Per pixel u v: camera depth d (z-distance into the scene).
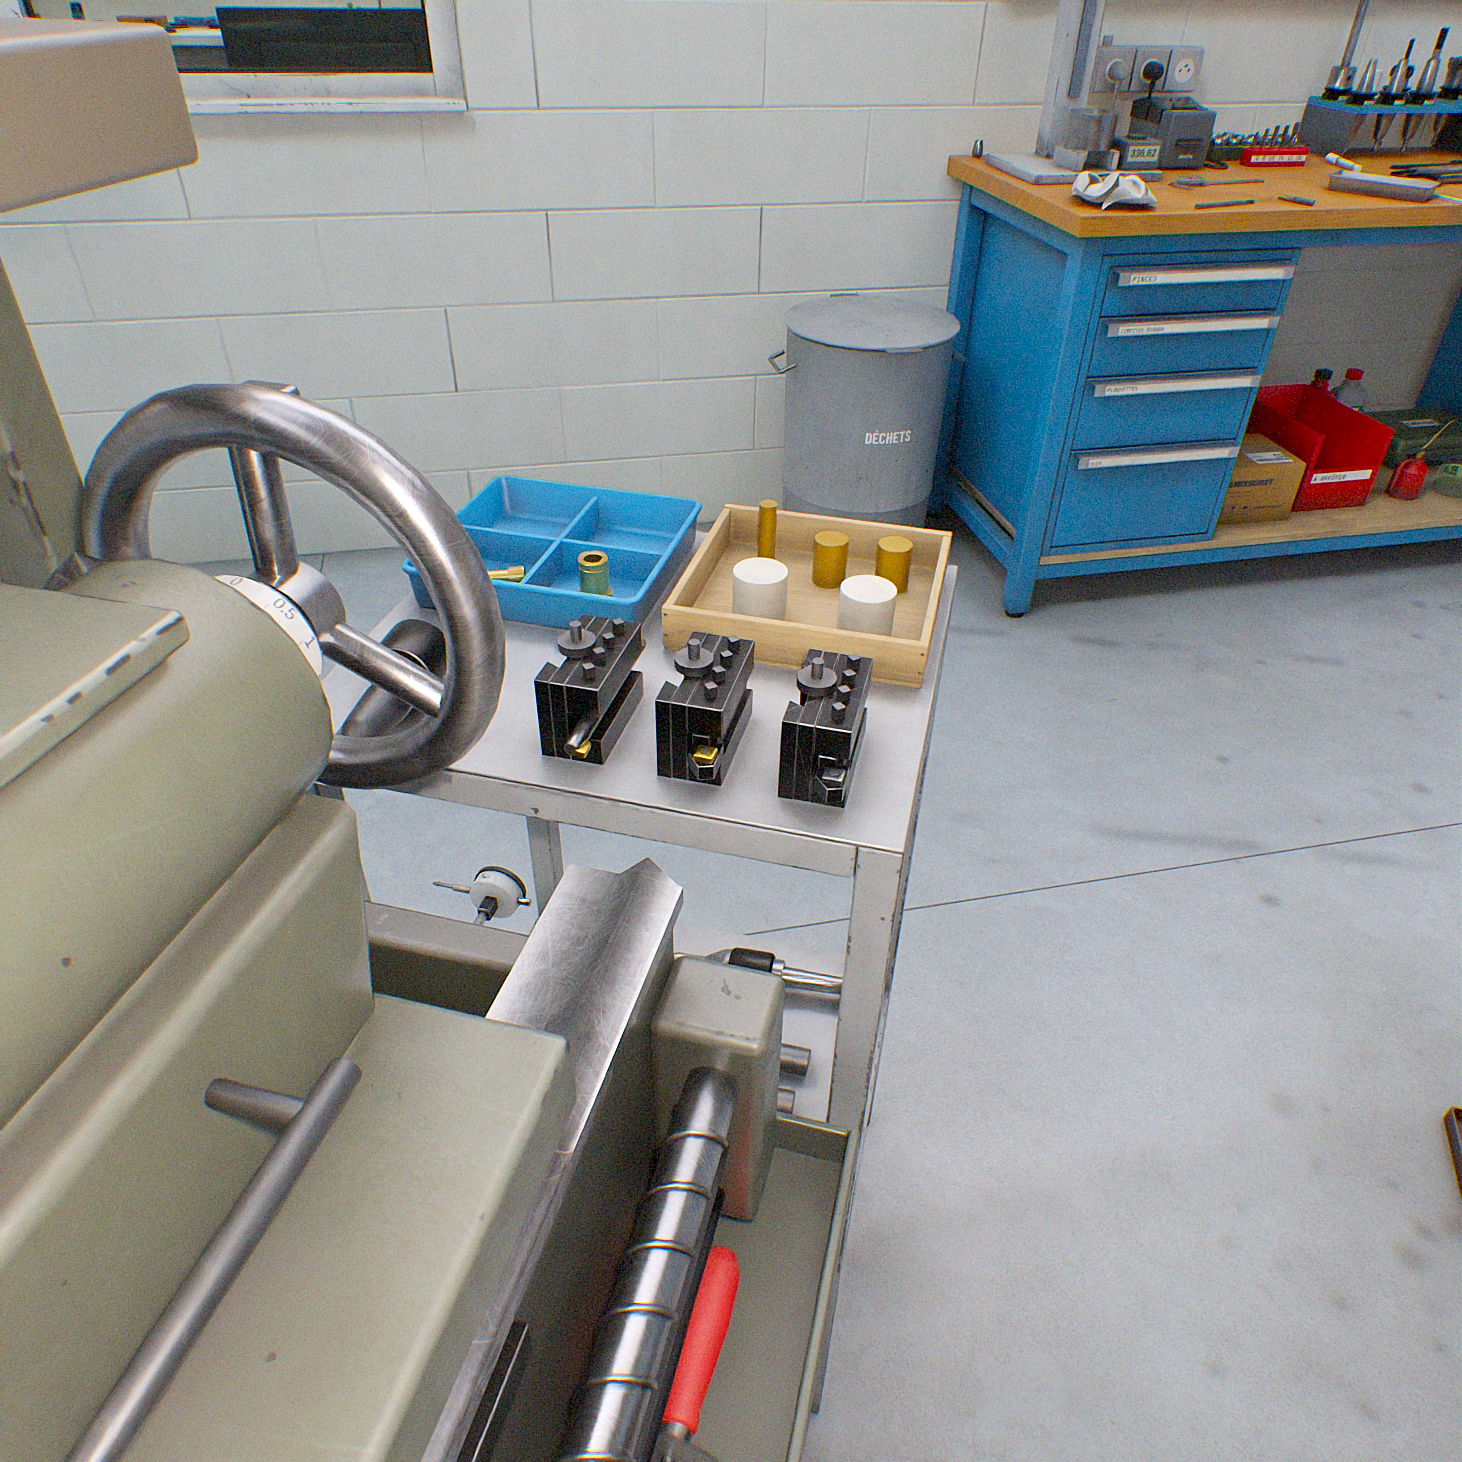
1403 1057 1.592
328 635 0.459
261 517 0.432
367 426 2.626
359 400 2.587
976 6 2.382
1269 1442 1.180
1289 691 2.363
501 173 2.369
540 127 2.334
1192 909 1.826
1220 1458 1.167
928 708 0.814
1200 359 2.295
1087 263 2.112
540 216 2.437
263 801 0.378
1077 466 2.352
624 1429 0.472
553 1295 0.514
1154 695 2.341
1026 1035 1.611
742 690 0.752
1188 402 2.350
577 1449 0.463
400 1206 0.397
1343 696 2.351
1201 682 2.385
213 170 2.250
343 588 2.650
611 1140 0.577
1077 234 2.045
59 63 0.382
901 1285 1.310
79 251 2.282
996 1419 1.193
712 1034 0.608
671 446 2.826
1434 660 2.477
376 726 0.535
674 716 0.709
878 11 2.346
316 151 2.270
